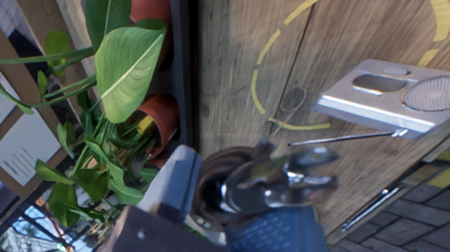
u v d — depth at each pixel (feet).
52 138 2.755
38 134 2.638
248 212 0.237
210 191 0.276
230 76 1.109
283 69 0.907
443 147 1.606
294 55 0.847
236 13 0.902
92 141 1.154
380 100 0.655
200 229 2.890
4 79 2.115
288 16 0.784
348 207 1.096
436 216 2.521
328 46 0.756
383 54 0.673
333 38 0.733
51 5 1.871
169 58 1.238
